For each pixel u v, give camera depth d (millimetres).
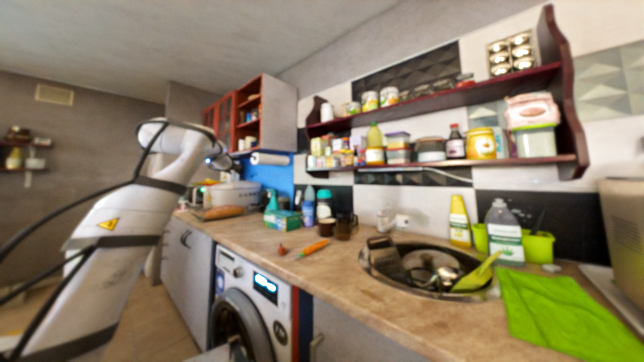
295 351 549
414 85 967
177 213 1472
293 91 1533
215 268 967
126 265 252
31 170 1679
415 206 913
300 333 536
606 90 587
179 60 1567
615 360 279
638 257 361
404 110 857
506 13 758
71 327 204
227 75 1807
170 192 313
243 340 836
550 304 400
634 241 367
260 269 694
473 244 758
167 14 1123
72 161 1873
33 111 1733
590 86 606
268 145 1316
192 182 1955
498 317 372
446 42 880
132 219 267
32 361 180
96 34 1273
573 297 419
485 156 610
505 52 615
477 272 491
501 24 759
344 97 1246
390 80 1052
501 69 615
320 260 631
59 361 191
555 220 630
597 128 590
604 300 418
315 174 1175
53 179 1783
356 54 1221
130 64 1615
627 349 297
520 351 301
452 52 865
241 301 709
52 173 1782
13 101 1663
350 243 785
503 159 573
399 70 1021
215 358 439
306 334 521
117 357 1018
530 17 706
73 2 1040
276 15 1138
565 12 651
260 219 1235
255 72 1760
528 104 577
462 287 470
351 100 1213
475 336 329
